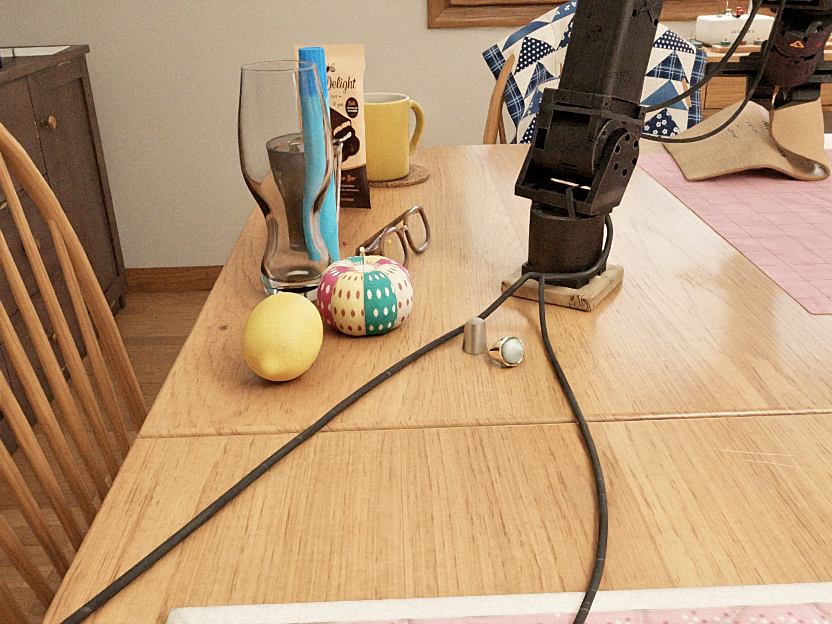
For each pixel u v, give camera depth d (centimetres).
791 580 37.0
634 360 56.7
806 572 37.4
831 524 40.4
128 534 41.1
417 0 234.6
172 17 234.8
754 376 54.2
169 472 45.9
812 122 102.3
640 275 70.9
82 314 93.5
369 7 235.1
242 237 83.1
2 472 74.1
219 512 42.5
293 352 52.5
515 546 39.5
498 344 55.9
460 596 36.6
